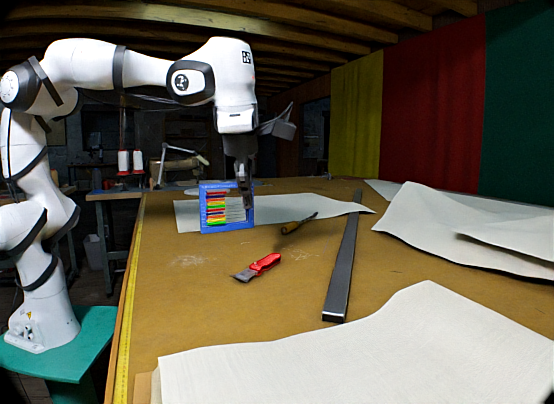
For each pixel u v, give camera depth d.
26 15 2.584
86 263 2.749
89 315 0.839
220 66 0.527
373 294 0.633
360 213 1.442
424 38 3.477
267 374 0.314
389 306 0.450
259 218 1.316
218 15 3.472
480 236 0.745
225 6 2.937
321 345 0.380
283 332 0.499
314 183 2.690
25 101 0.539
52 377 0.570
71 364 0.622
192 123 7.853
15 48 3.463
